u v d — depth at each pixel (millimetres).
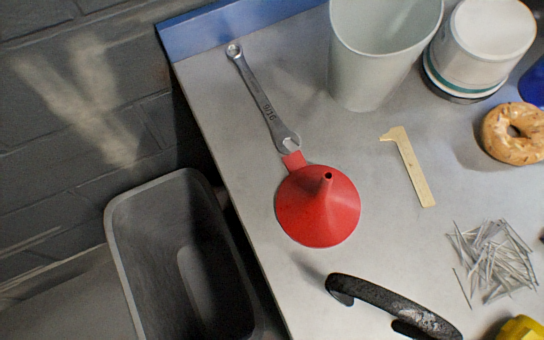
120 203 932
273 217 564
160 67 671
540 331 475
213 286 1398
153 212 1065
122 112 732
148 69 663
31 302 1401
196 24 595
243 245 1450
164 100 753
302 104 621
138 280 940
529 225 557
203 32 615
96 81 638
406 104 618
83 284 1416
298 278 537
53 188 859
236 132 607
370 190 575
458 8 556
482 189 573
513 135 599
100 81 642
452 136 600
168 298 1123
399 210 565
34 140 700
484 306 524
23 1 482
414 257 544
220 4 591
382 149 595
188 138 915
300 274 538
